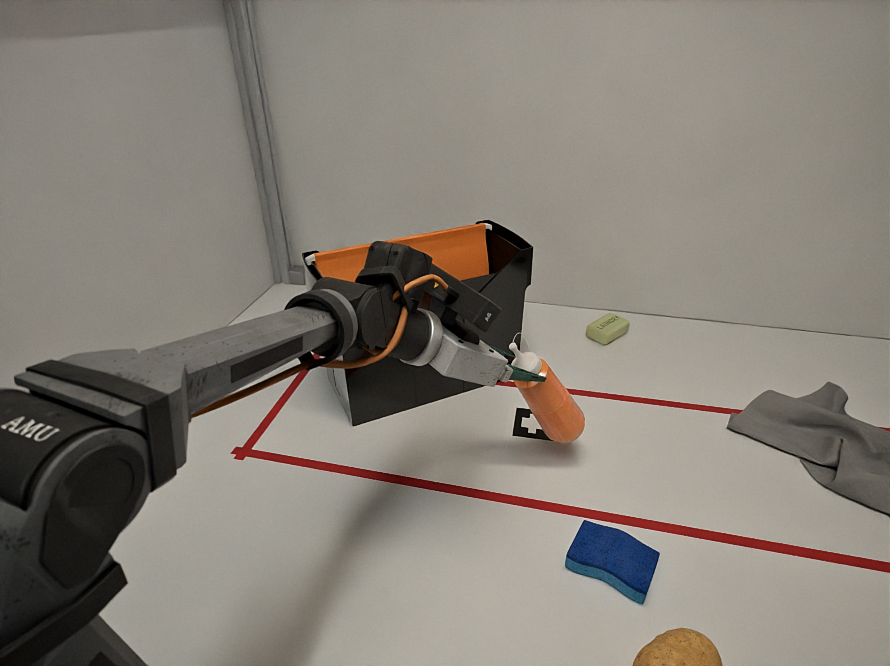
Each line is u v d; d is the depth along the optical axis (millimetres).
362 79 1137
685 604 660
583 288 1261
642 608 656
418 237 970
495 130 1128
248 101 1178
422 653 613
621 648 617
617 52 1009
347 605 662
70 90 788
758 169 1054
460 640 625
